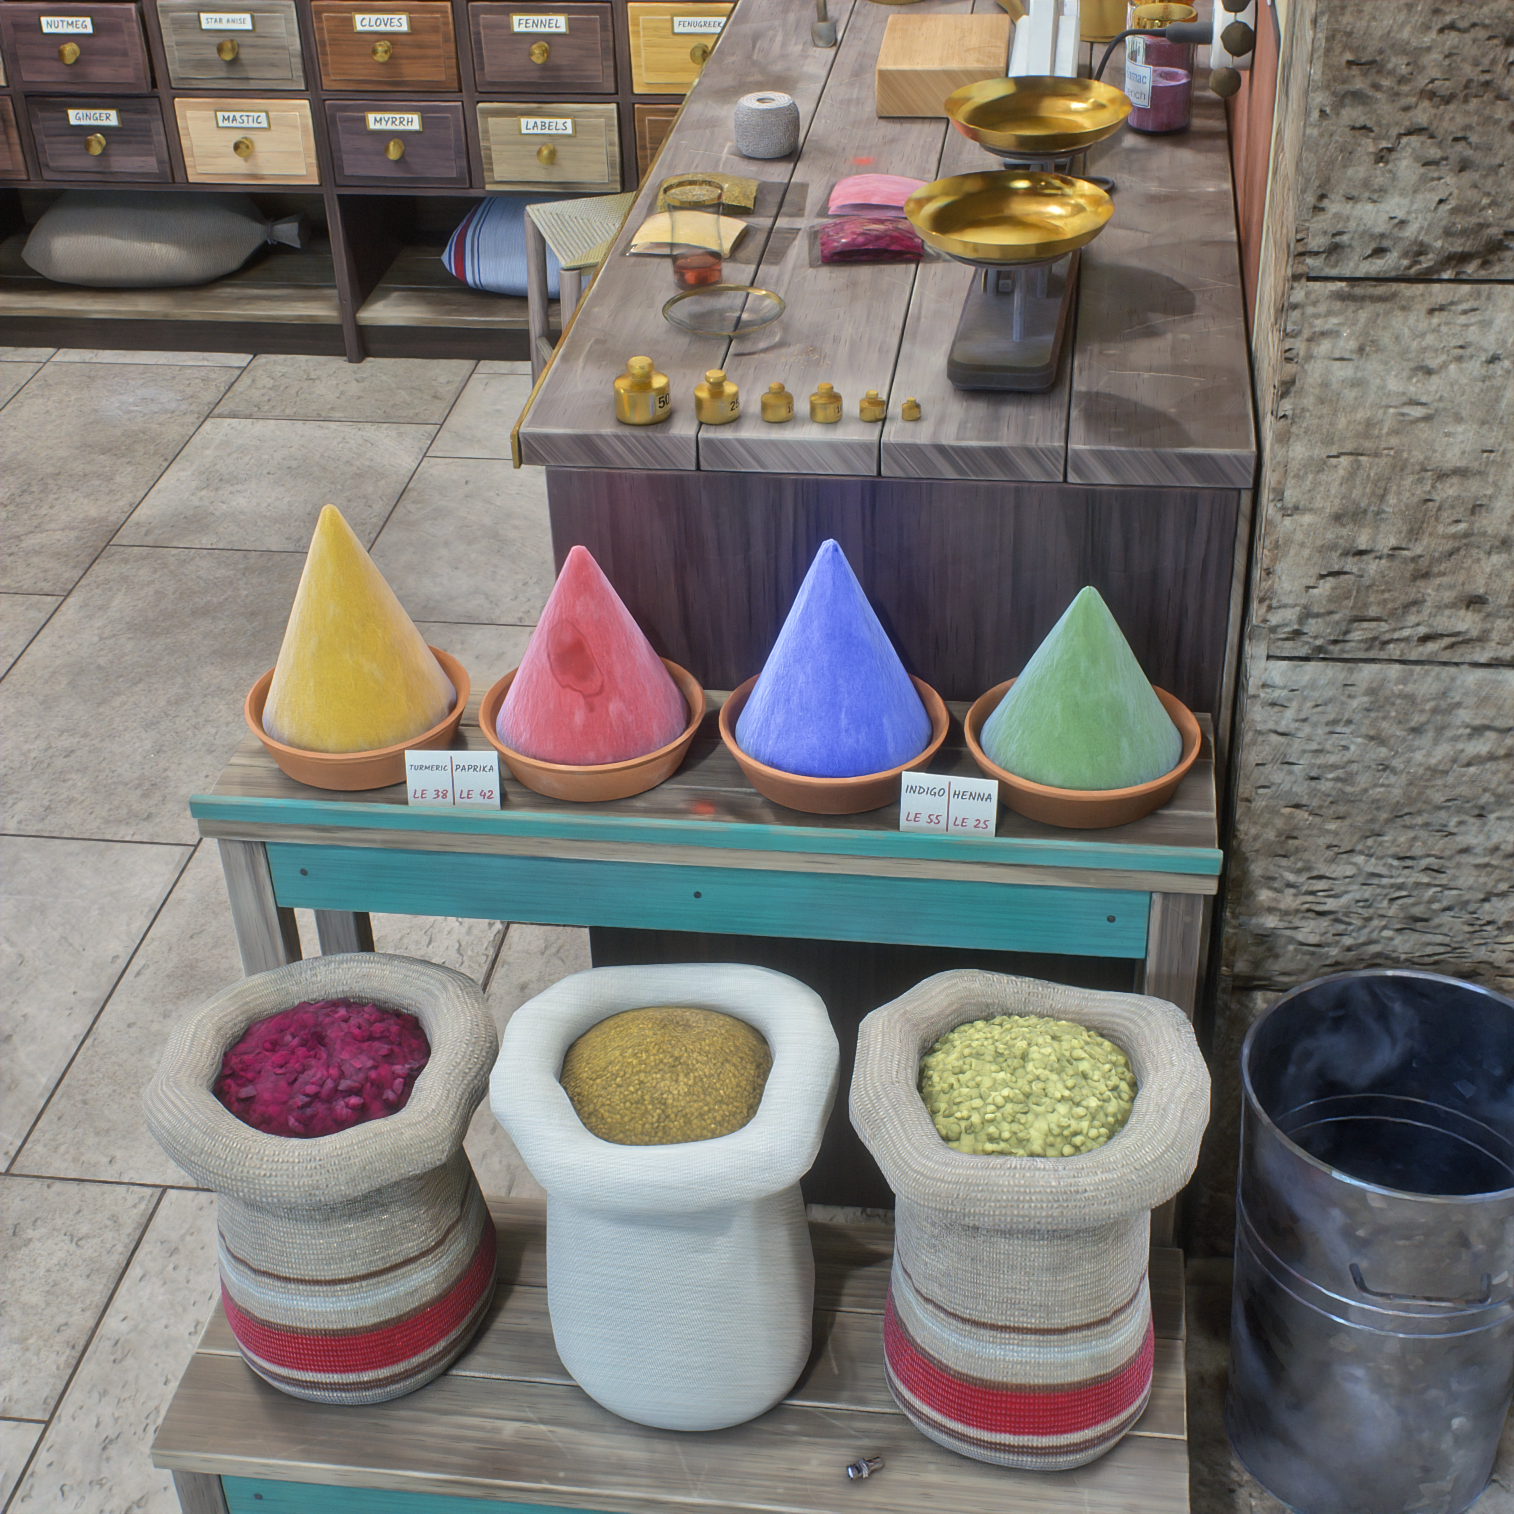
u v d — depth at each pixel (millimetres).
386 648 1844
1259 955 2028
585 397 1930
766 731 1814
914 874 1787
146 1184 2394
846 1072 2222
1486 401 1713
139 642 3323
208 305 4147
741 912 1846
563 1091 1686
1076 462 1828
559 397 1932
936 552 1891
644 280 2143
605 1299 1746
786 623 1808
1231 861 1976
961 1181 1588
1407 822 1928
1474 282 1673
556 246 3610
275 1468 1813
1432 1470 1926
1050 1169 1588
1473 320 1681
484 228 4063
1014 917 1810
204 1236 2322
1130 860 1742
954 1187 1587
